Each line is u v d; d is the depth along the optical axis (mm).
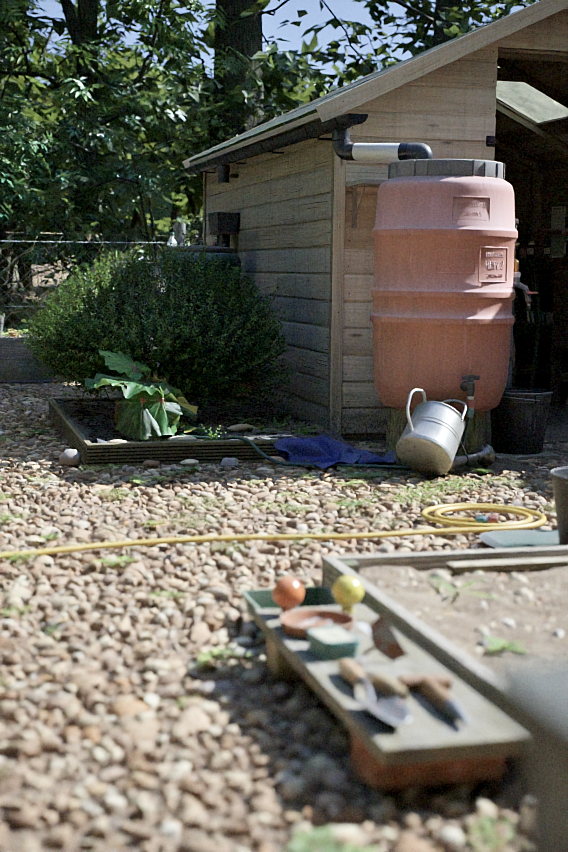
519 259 8115
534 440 5634
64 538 3902
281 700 2451
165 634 2893
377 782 1976
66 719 2337
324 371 6153
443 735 1957
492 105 6055
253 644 2782
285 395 6854
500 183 5165
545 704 553
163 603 3081
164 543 3730
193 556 3648
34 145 9891
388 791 2034
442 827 1894
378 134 5935
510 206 5221
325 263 6106
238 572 3407
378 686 2150
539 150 8980
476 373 5186
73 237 10659
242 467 5276
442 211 5083
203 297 6098
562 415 7172
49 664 2652
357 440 6106
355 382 6061
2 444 5816
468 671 2254
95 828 1851
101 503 4412
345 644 2319
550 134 8523
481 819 1905
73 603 3092
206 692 2461
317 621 2564
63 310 6411
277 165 6924
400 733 1963
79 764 2132
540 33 6070
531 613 2748
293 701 2393
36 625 2954
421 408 5041
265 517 4226
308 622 2556
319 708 2420
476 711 2066
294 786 1996
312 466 5219
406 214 5141
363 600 2807
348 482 4800
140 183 10571
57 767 2089
